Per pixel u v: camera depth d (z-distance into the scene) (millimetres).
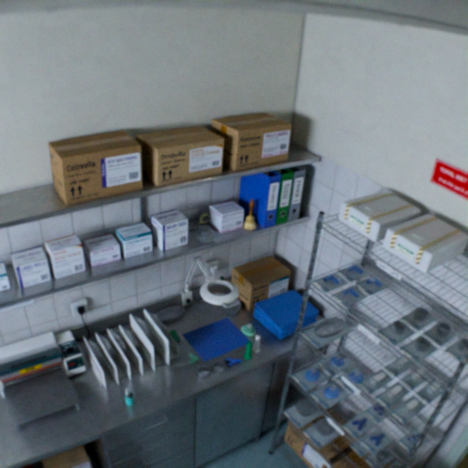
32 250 1866
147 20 1791
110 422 1913
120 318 2451
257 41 2151
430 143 1830
